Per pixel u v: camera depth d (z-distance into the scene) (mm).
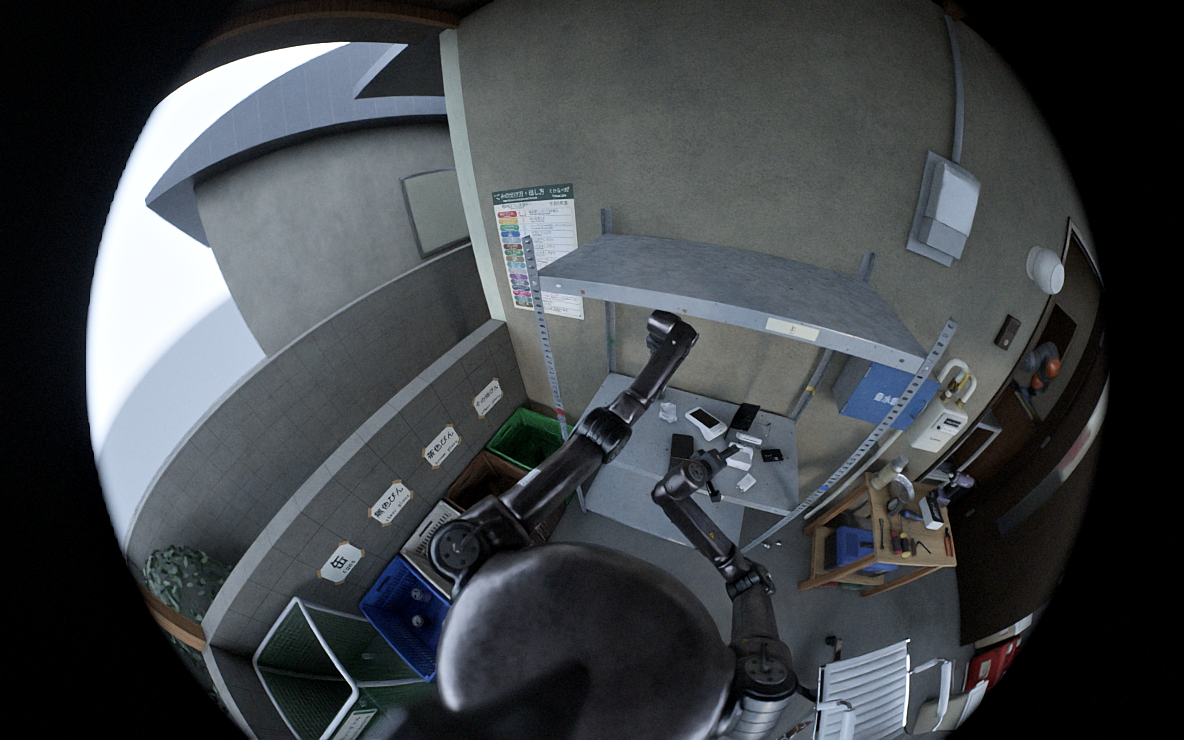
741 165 641
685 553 1284
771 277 581
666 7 390
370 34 400
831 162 504
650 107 635
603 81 622
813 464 1166
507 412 1742
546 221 1045
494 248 1248
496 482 1693
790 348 911
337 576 685
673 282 551
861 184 490
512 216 1092
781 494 790
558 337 1430
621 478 1585
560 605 250
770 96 472
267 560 409
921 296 539
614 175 826
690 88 552
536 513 420
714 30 399
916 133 295
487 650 196
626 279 571
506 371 1645
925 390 563
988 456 759
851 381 755
